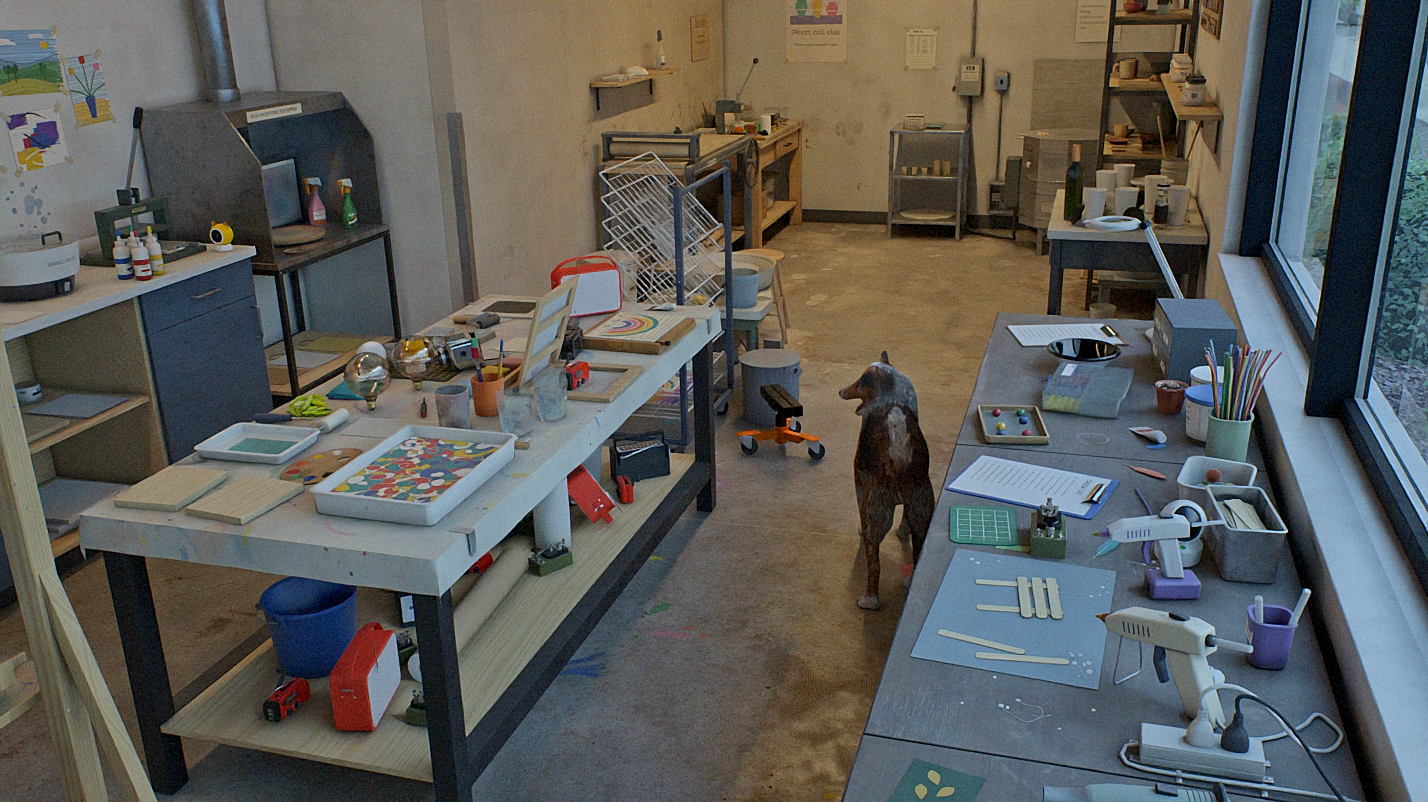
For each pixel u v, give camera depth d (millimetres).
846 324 6778
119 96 4813
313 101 5295
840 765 3049
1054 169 7963
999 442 2900
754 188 8166
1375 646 1850
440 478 2809
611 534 3868
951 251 8425
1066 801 1611
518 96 6063
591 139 6978
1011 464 2775
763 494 4621
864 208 9344
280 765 3104
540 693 3110
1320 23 3984
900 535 4239
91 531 2748
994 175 8977
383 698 2942
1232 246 4286
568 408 3338
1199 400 2816
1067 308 6984
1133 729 1822
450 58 5413
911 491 3683
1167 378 3263
